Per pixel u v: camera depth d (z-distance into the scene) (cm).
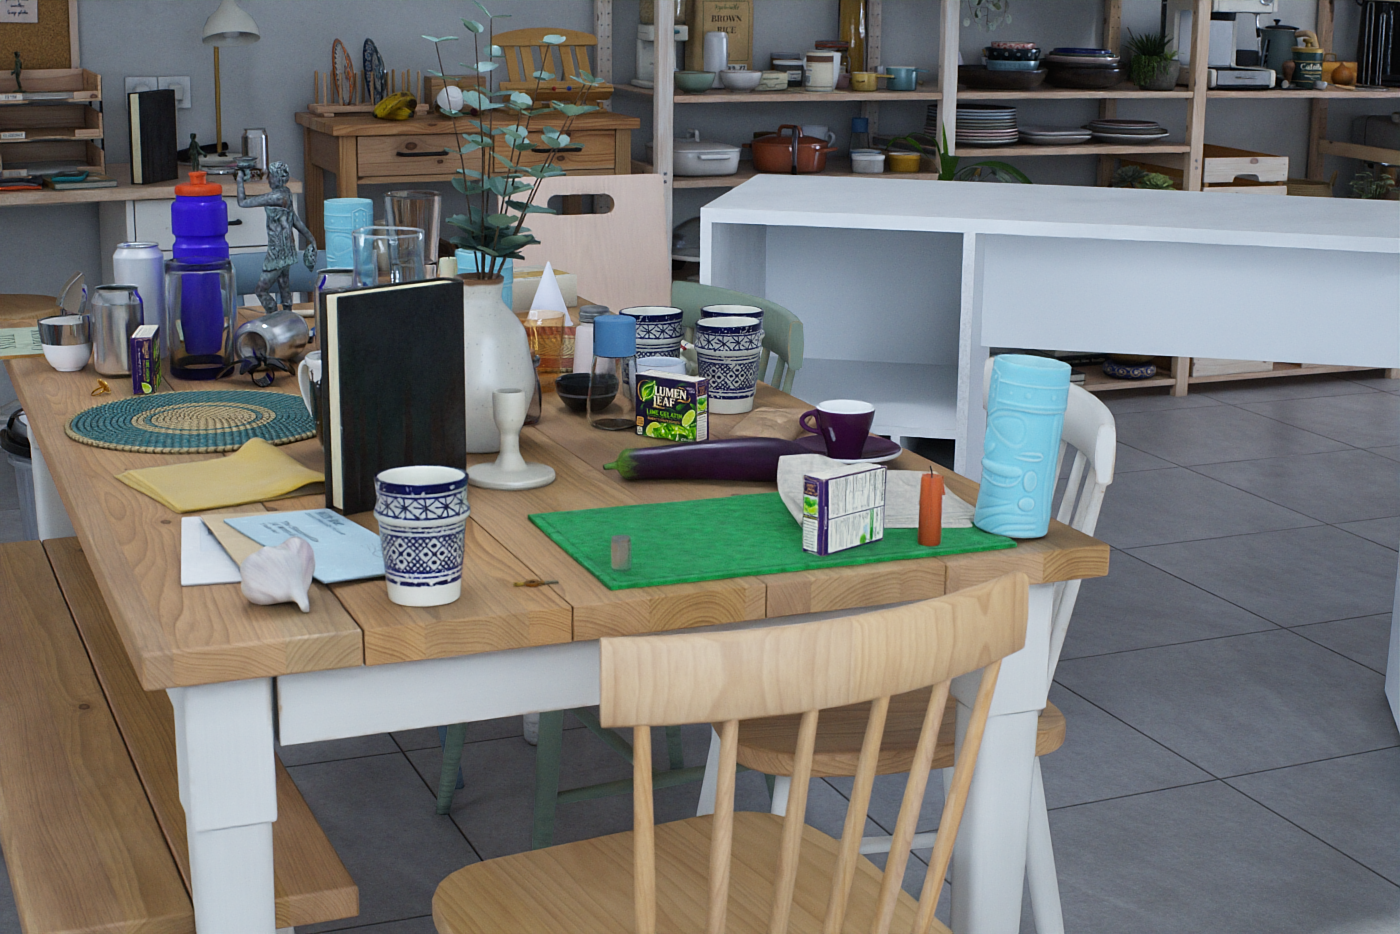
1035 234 314.0
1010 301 342.8
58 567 285.9
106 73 532.0
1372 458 553.5
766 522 200.7
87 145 526.8
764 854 198.9
